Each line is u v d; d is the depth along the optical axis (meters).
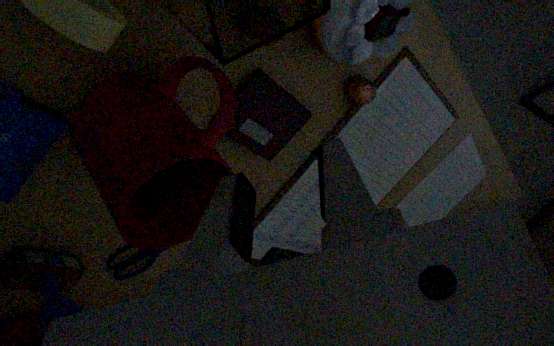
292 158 0.522
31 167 0.328
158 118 0.308
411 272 0.083
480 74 2.281
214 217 0.143
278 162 0.512
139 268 0.497
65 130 0.342
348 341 0.080
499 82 2.457
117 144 0.297
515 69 2.465
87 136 0.317
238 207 0.144
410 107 0.582
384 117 0.564
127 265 0.477
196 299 0.102
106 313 0.111
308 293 0.090
